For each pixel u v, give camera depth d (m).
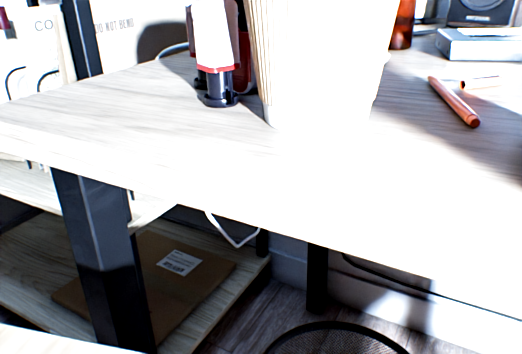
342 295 1.140
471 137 0.257
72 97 0.365
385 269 1.053
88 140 0.273
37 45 0.739
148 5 0.754
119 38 0.714
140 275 0.735
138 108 0.331
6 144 0.316
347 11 0.226
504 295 0.168
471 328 0.983
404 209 0.186
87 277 0.422
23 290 1.098
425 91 0.347
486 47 0.428
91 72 0.564
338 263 1.120
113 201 0.396
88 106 0.340
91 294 0.432
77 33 0.542
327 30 0.231
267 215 0.215
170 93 0.368
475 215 0.180
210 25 0.296
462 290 0.970
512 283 0.165
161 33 0.796
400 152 0.241
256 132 0.277
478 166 0.222
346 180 0.212
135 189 0.261
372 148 0.247
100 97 0.362
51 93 0.379
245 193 0.216
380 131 0.271
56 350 0.249
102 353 0.246
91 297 0.435
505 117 0.286
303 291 1.201
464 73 0.395
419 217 0.180
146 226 1.346
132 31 0.735
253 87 0.354
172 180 0.240
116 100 0.353
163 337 0.935
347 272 1.117
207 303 1.032
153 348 0.813
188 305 1.006
